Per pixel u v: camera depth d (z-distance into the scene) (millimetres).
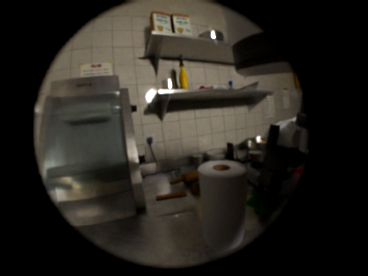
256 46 58
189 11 992
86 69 752
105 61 792
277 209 367
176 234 359
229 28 73
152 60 897
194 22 1009
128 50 838
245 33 60
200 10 1030
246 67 70
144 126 892
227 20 70
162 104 861
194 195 572
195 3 1012
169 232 370
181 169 926
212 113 1078
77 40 716
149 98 898
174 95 745
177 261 260
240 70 77
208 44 791
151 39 685
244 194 267
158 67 851
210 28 1061
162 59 921
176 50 838
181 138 990
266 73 63
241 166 302
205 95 851
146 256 282
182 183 707
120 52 821
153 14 704
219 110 1101
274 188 359
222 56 974
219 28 1101
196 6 1016
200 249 292
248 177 613
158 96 722
